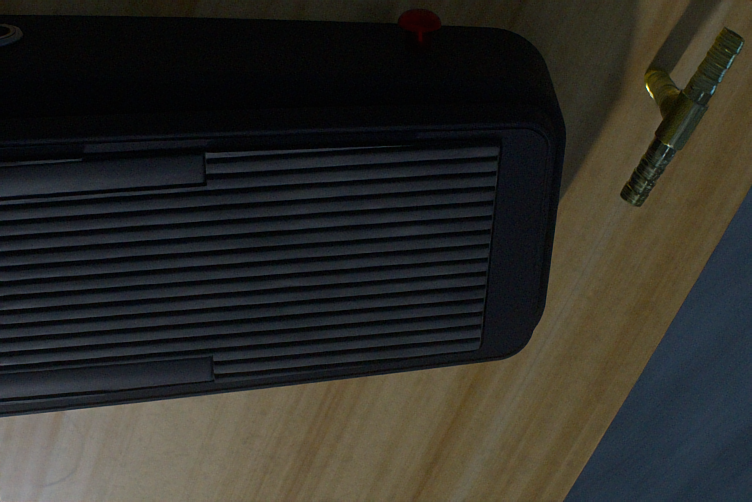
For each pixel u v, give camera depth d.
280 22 0.311
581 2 0.321
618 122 0.340
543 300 0.329
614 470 1.628
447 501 0.408
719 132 0.344
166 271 0.291
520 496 0.410
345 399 0.382
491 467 0.402
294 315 0.306
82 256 0.283
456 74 0.294
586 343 0.379
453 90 0.294
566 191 0.350
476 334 0.319
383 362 0.318
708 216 0.358
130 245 0.285
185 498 0.398
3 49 0.289
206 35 0.302
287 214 0.289
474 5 0.319
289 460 0.393
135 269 0.288
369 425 0.388
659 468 1.634
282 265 0.296
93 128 0.271
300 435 0.388
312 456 0.393
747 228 1.446
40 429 0.379
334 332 0.309
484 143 0.291
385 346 0.316
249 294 0.299
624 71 0.332
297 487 0.399
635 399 1.567
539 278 0.316
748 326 1.522
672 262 0.366
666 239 0.361
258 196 0.285
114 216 0.280
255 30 0.306
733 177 0.352
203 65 0.288
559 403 0.390
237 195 0.284
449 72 0.295
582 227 0.357
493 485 0.406
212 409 0.380
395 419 0.388
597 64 0.330
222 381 0.310
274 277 0.298
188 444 0.386
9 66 0.282
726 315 1.510
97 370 0.301
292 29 0.308
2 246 0.278
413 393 0.383
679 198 0.354
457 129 0.289
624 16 0.324
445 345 0.319
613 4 0.322
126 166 0.275
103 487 0.393
